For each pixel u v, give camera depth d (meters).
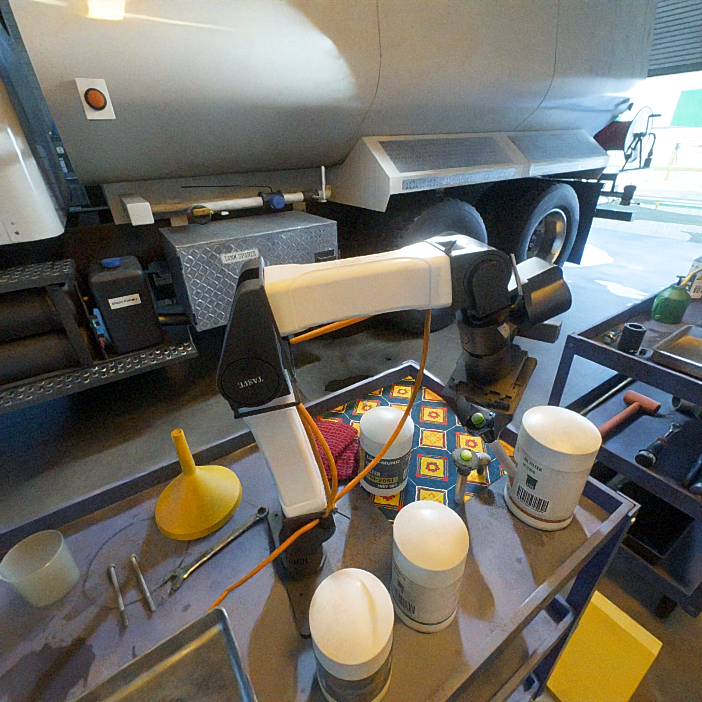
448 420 0.843
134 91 1.471
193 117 1.684
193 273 1.835
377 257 0.364
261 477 0.719
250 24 1.556
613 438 1.266
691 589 1.137
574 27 2.613
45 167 1.844
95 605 0.527
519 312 0.408
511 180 3.476
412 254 0.362
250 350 0.335
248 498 0.678
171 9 1.405
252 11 1.548
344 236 3.075
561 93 2.777
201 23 1.465
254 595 0.532
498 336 0.408
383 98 2.054
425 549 0.425
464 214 2.663
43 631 0.501
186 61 1.488
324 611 0.390
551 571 0.547
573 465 0.529
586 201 3.677
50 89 1.343
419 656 0.463
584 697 1.004
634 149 3.803
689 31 4.432
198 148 1.883
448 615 0.474
